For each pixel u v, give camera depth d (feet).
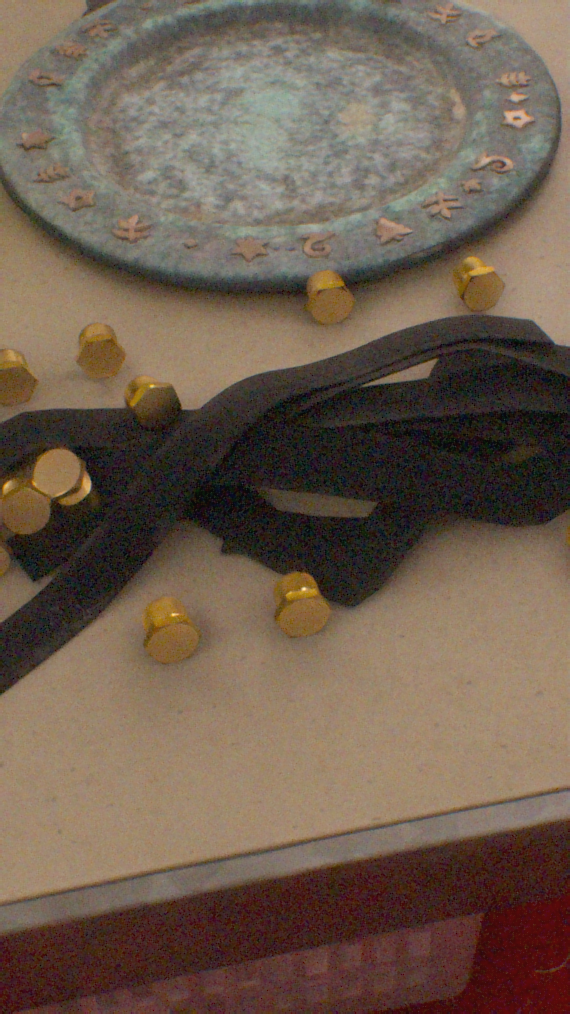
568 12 3.229
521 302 2.656
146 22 3.178
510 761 2.066
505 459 2.420
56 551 2.310
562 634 2.198
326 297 2.604
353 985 4.689
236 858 1.991
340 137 2.968
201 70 3.131
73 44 3.130
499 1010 4.636
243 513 2.350
